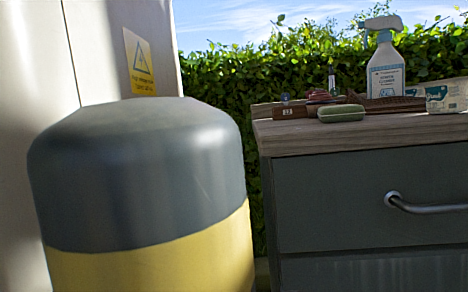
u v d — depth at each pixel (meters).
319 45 1.536
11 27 0.207
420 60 1.494
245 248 0.140
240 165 0.141
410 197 0.361
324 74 1.577
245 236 0.141
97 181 0.099
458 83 0.367
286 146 0.345
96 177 0.099
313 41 10.725
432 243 0.369
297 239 0.379
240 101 1.680
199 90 1.556
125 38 0.393
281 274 0.389
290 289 0.392
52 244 0.113
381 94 0.640
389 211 0.365
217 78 1.531
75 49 0.273
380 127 0.335
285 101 0.654
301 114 0.636
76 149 0.100
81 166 0.099
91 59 0.300
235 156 0.133
